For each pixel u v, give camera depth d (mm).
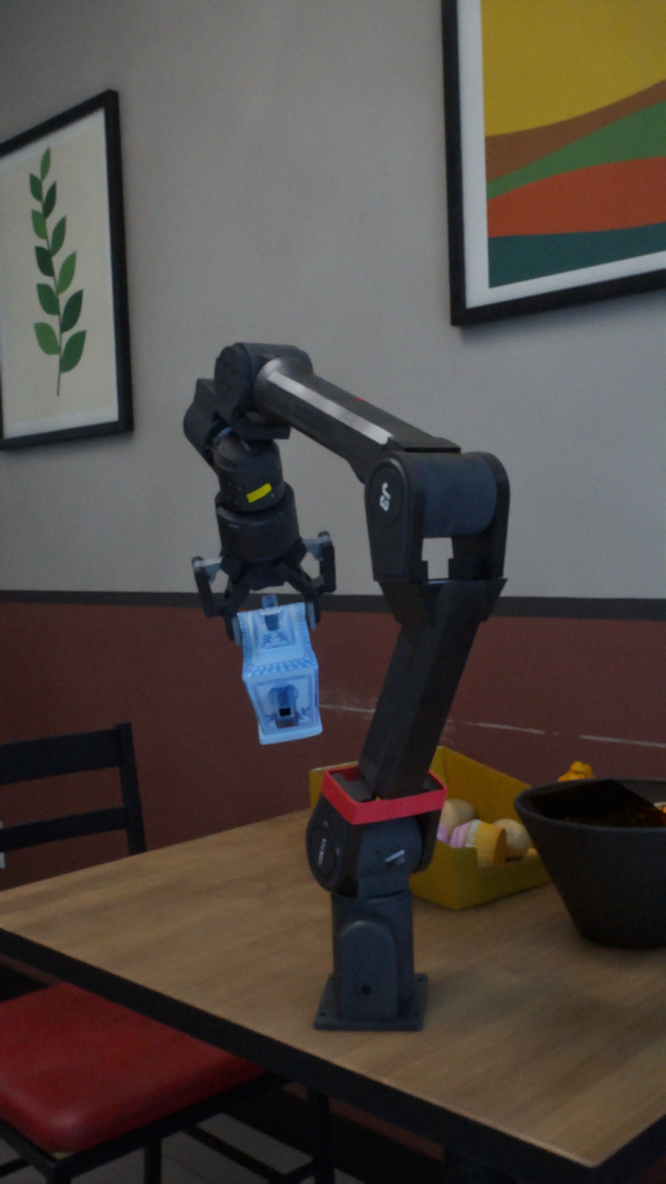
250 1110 2194
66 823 1795
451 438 1762
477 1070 787
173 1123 1414
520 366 1667
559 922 1075
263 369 968
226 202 2081
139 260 2268
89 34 2334
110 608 2412
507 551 1703
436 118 1743
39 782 2651
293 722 1069
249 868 1287
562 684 1652
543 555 1660
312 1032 857
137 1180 2029
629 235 1520
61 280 2437
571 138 1571
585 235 1566
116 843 2452
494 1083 768
